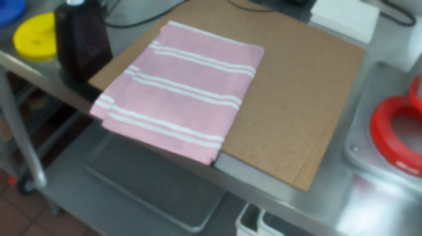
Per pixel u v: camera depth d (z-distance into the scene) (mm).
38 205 1402
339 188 526
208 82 620
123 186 1229
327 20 772
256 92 628
